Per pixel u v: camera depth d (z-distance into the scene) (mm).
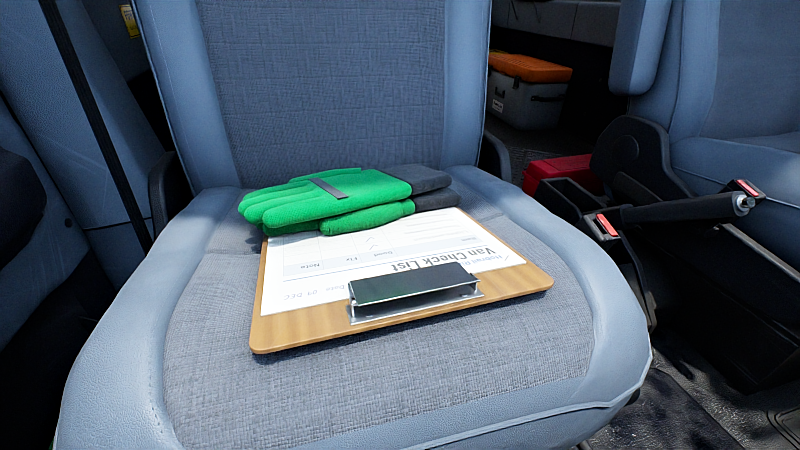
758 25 712
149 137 615
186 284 284
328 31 487
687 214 564
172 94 433
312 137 517
